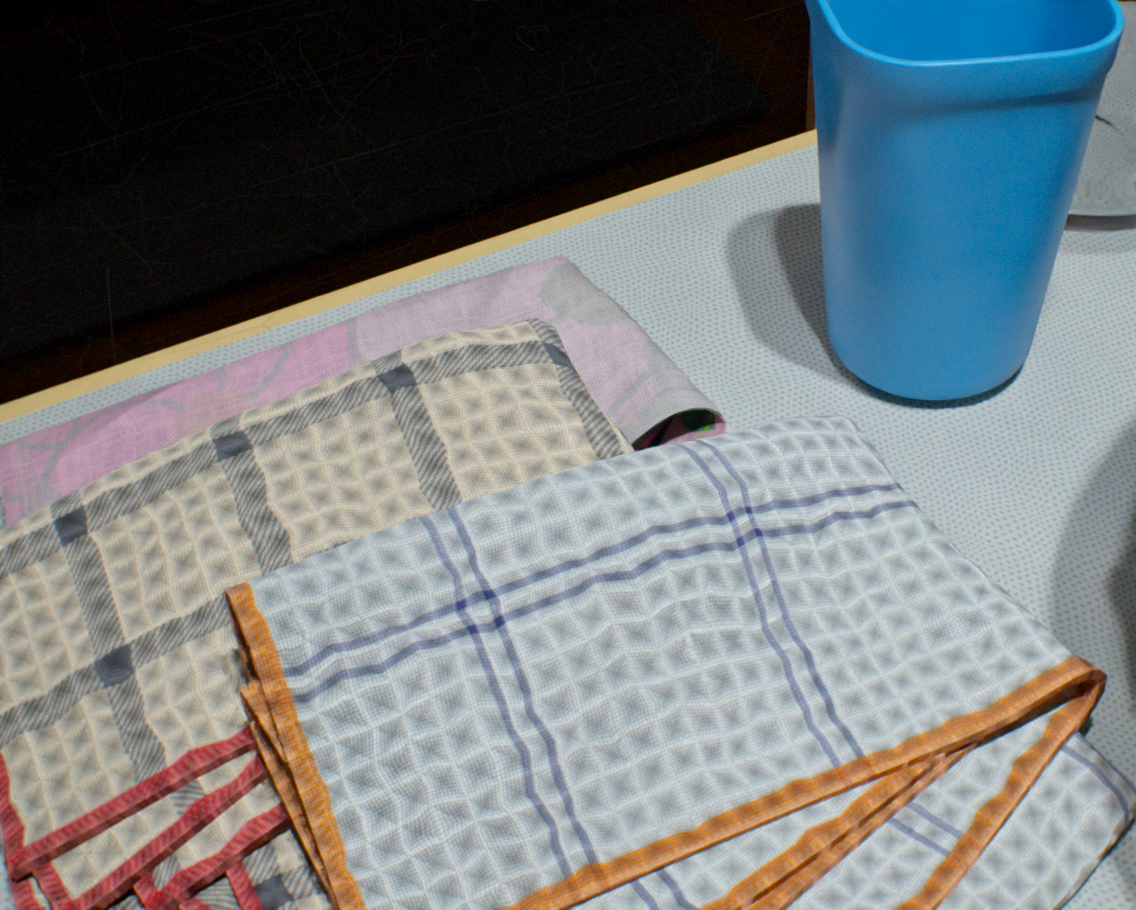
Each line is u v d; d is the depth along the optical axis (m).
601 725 0.369
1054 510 0.456
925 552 0.409
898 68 0.415
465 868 0.355
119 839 0.368
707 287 0.521
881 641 0.396
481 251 0.536
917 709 0.386
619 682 0.373
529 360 0.430
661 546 0.384
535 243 0.537
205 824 0.368
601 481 0.390
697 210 0.548
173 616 0.391
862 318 0.470
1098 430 0.478
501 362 0.428
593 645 0.374
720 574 0.387
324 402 0.421
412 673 0.366
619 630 0.376
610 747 0.368
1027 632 0.396
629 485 0.391
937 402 0.485
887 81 0.418
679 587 0.382
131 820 0.370
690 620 0.381
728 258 0.531
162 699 0.380
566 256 0.532
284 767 0.367
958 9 0.476
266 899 0.362
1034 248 0.454
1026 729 0.390
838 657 0.391
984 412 0.483
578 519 0.384
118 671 0.386
